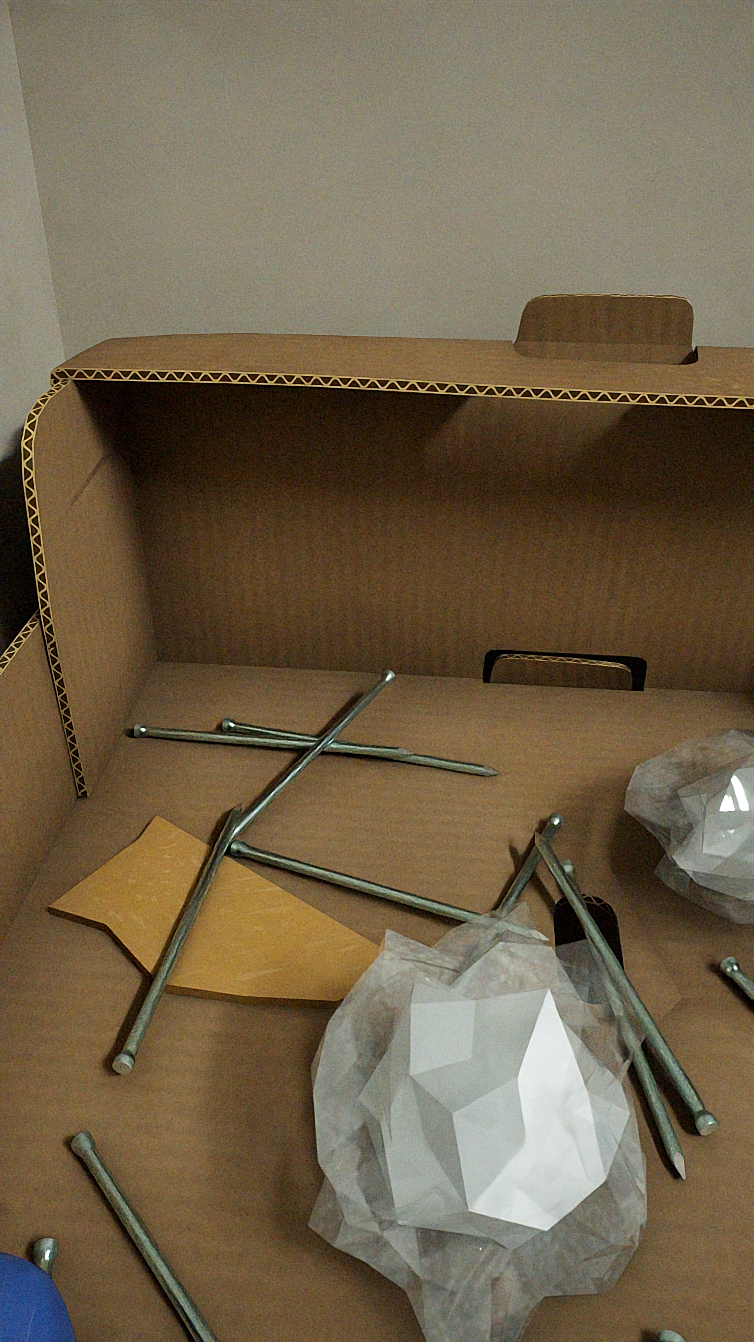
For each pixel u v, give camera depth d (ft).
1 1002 1.079
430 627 1.550
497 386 1.178
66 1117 0.968
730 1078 1.006
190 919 1.140
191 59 1.270
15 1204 0.898
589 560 1.468
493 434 1.381
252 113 1.296
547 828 1.285
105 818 1.321
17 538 1.364
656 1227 0.884
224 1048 1.033
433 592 1.516
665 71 1.231
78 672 1.290
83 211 1.378
